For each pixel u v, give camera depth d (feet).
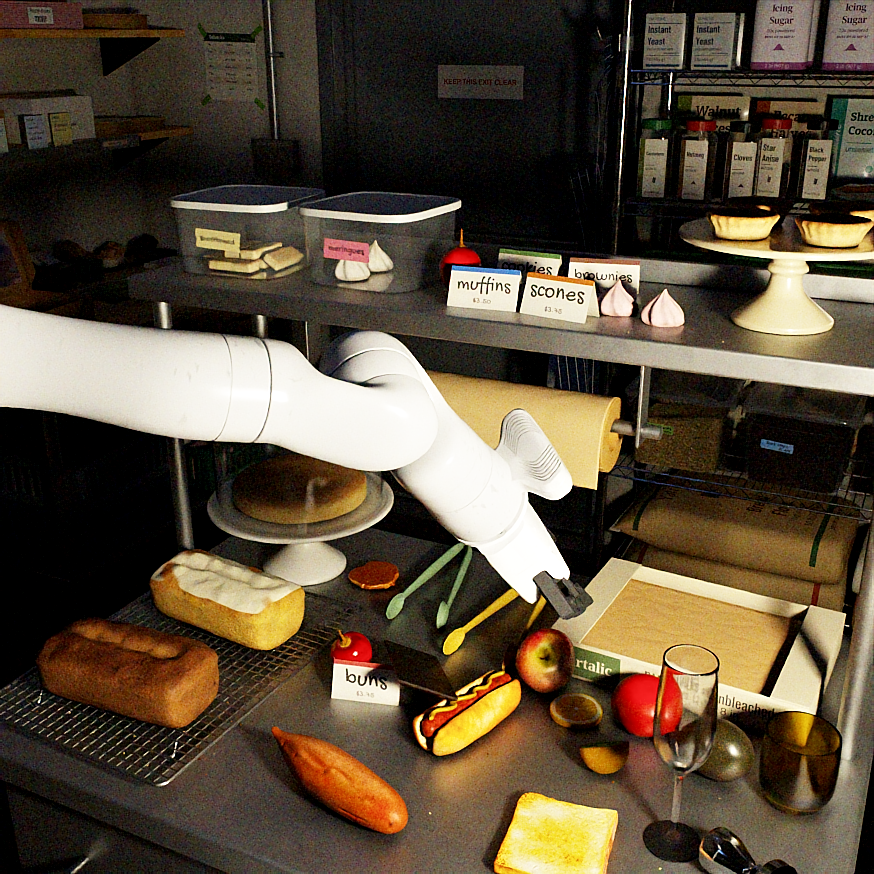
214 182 12.386
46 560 10.003
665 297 3.752
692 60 8.031
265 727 4.021
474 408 4.040
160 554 11.741
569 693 4.178
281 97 11.596
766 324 3.650
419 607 4.860
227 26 11.608
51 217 11.656
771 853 3.393
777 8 7.640
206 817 3.559
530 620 4.601
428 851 3.406
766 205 3.728
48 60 11.272
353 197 4.571
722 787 3.691
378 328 4.056
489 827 3.509
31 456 11.104
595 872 3.255
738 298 4.139
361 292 4.259
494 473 2.658
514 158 10.974
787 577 9.192
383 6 11.072
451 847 3.423
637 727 3.893
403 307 4.022
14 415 11.633
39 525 10.660
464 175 11.292
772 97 9.335
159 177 12.730
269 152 11.734
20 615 10.519
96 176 12.163
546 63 10.493
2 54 10.732
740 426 9.856
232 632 4.368
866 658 3.668
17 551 10.180
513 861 3.301
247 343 2.180
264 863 3.377
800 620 4.528
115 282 11.314
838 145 8.748
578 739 3.945
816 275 4.098
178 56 12.029
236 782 3.725
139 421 2.106
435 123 11.245
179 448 4.866
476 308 4.003
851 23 7.468
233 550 5.406
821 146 8.216
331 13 10.988
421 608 4.852
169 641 4.012
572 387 9.145
